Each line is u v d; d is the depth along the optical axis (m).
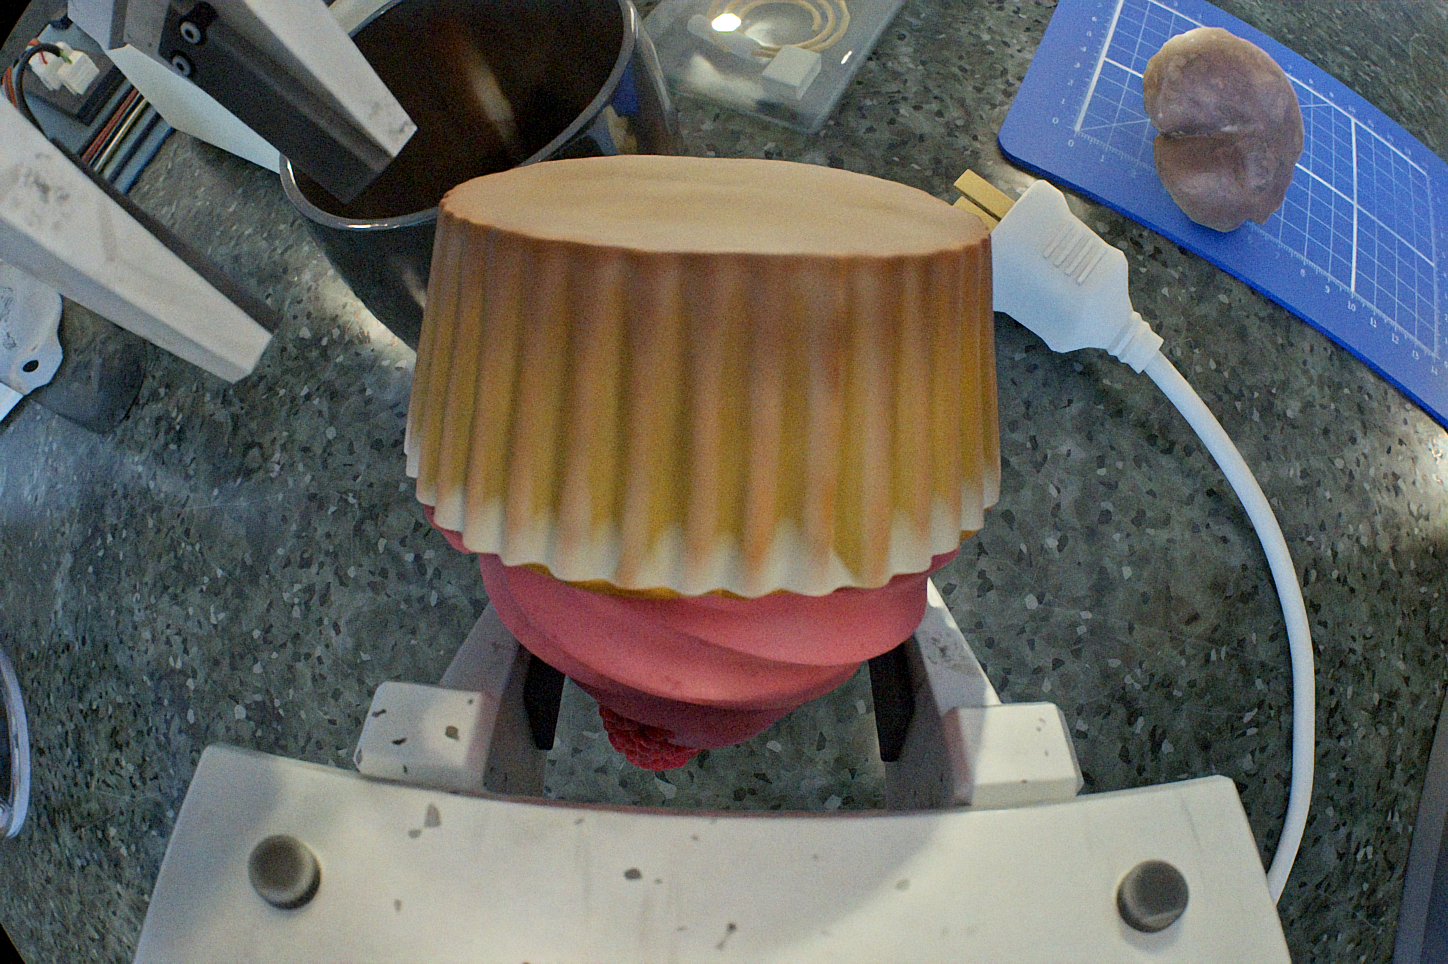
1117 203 0.188
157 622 0.177
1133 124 0.196
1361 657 0.152
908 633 0.079
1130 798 0.055
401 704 0.069
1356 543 0.161
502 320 0.058
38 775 0.165
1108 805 0.054
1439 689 0.146
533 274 0.056
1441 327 0.172
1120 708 0.157
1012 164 0.196
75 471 0.195
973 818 0.054
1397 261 0.179
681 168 0.087
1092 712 0.157
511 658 0.083
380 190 0.163
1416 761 0.142
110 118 0.244
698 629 0.068
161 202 0.224
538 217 0.059
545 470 0.060
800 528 0.062
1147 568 0.164
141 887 0.155
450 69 0.156
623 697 0.085
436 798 0.052
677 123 0.145
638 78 0.120
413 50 0.144
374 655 0.171
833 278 0.055
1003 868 0.050
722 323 0.055
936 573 0.168
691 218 0.061
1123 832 0.052
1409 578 0.156
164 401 0.197
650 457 0.058
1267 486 0.167
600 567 0.062
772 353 0.056
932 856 0.051
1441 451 0.164
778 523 0.062
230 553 0.181
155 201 0.225
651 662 0.071
